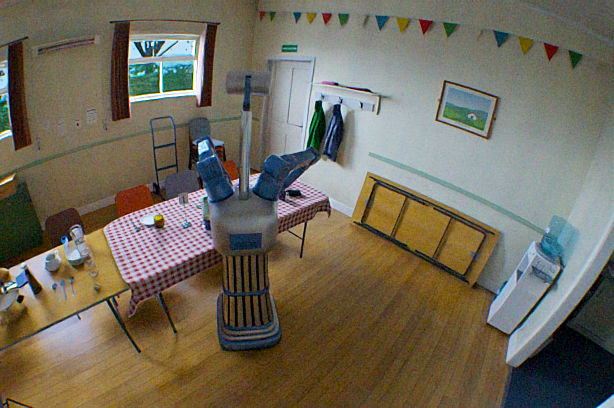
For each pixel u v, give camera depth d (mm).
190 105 3495
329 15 2669
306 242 2991
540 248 1645
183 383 1393
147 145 3253
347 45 2734
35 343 1154
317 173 3798
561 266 1464
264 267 1500
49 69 1628
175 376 1422
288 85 3670
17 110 1456
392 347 1865
